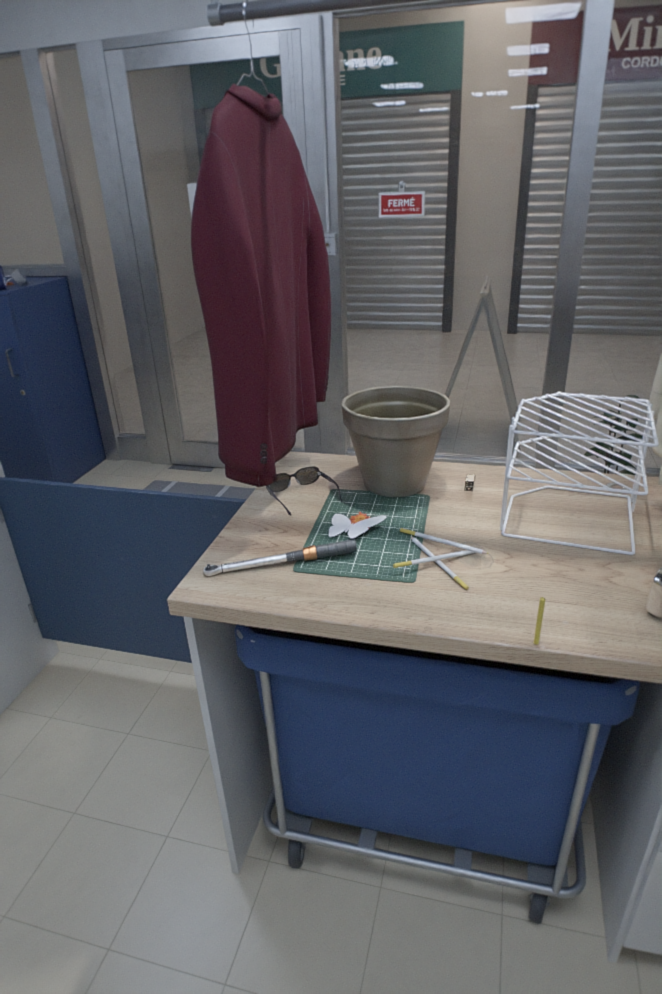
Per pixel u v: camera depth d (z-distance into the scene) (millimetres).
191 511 1852
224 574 1216
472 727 1258
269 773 1795
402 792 1419
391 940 1452
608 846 1499
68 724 2085
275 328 1290
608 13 2420
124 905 1547
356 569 1210
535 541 1278
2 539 2080
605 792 1588
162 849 1678
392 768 1384
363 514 1376
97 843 1699
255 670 1362
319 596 1141
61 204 3362
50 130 3193
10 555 2122
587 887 1540
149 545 1957
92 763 1939
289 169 1315
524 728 1222
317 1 1051
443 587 1150
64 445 3675
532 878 1430
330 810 1526
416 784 1390
